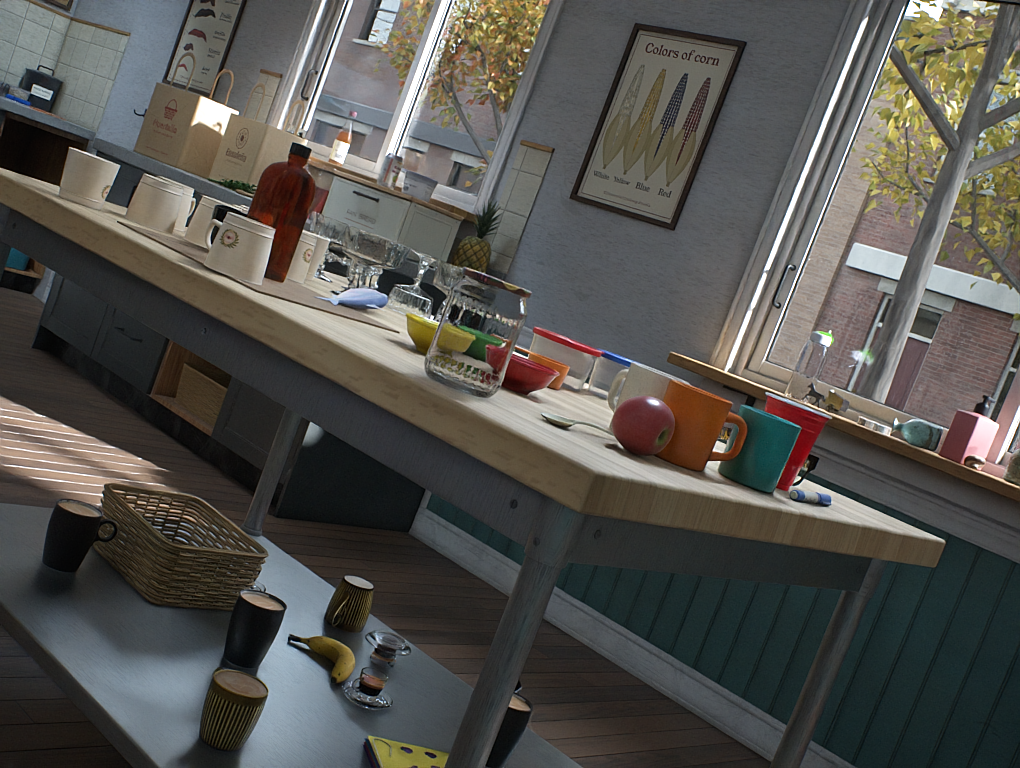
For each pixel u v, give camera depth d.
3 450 3.586
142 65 6.180
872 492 3.326
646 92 4.076
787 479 1.664
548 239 4.245
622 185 4.074
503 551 4.124
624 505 1.220
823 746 3.297
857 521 1.627
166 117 4.987
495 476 1.323
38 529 2.292
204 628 2.115
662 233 3.939
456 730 2.083
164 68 6.042
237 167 4.752
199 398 4.443
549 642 3.720
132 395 4.746
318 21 5.308
